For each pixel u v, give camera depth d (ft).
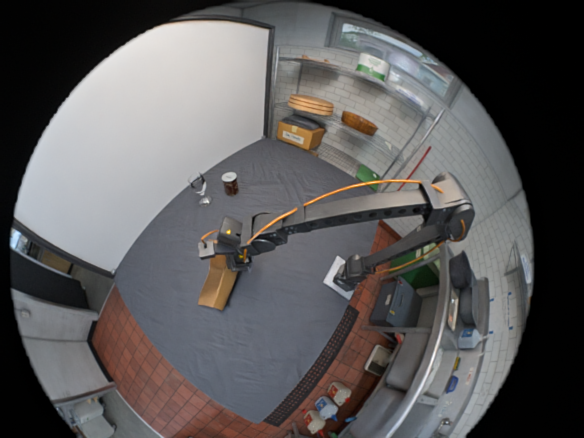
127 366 2.804
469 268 1.280
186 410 2.643
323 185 2.704
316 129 3.227
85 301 2.935
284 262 2.095
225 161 2.825
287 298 1.931
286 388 1.505
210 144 2.242
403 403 0.923
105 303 3.469
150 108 0.780
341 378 3.406
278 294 1.943
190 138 1.781
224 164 2.782
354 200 0.675
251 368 1.588
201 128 1.784
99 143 0.511
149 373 2.936
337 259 2.113
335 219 0.747
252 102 2.031
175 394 2.830
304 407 3.038
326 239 2.267
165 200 2.262
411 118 1.405
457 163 1.140
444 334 1.246
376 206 0.591
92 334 2.751
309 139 3.302
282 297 1.932
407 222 4.251
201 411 2.727
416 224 3.954
